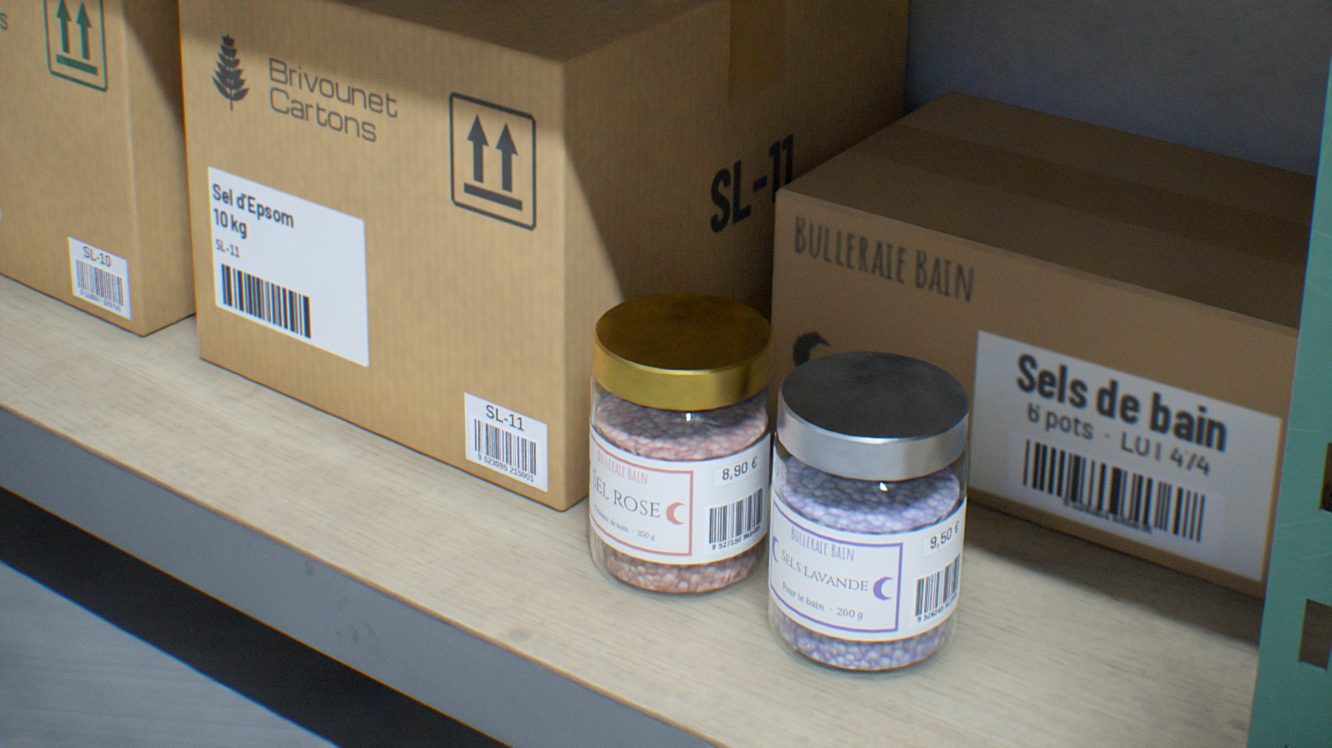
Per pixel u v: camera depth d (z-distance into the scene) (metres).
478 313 0.954
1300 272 0.915
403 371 0.994
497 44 0.911
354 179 0.982
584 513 0.955
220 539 0.949
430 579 0.899
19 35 1.109
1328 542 0.626
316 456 0.996
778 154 1.052
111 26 1.059
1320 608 0.893
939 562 0.834
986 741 0.802
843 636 0.833
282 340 1.042
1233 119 1.103
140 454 0.991
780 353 1.012
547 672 0.843
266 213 1.026
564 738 0.846
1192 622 0.882
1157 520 0.916
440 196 0.951
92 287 1.122
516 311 0.940
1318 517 0.626
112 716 1.002
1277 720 0.650
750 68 1.014
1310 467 0.624
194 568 0.966
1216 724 0.814
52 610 1.085
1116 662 0.853
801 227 0.987
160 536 0.976
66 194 1.117
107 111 1.078
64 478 1.012
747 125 1.022
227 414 1.032
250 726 1.000
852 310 0.982
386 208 0.974
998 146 1.052
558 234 0.914
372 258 0.988
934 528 0.826
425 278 0.969
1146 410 0.907
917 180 1.006
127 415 1.026
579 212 0.920
